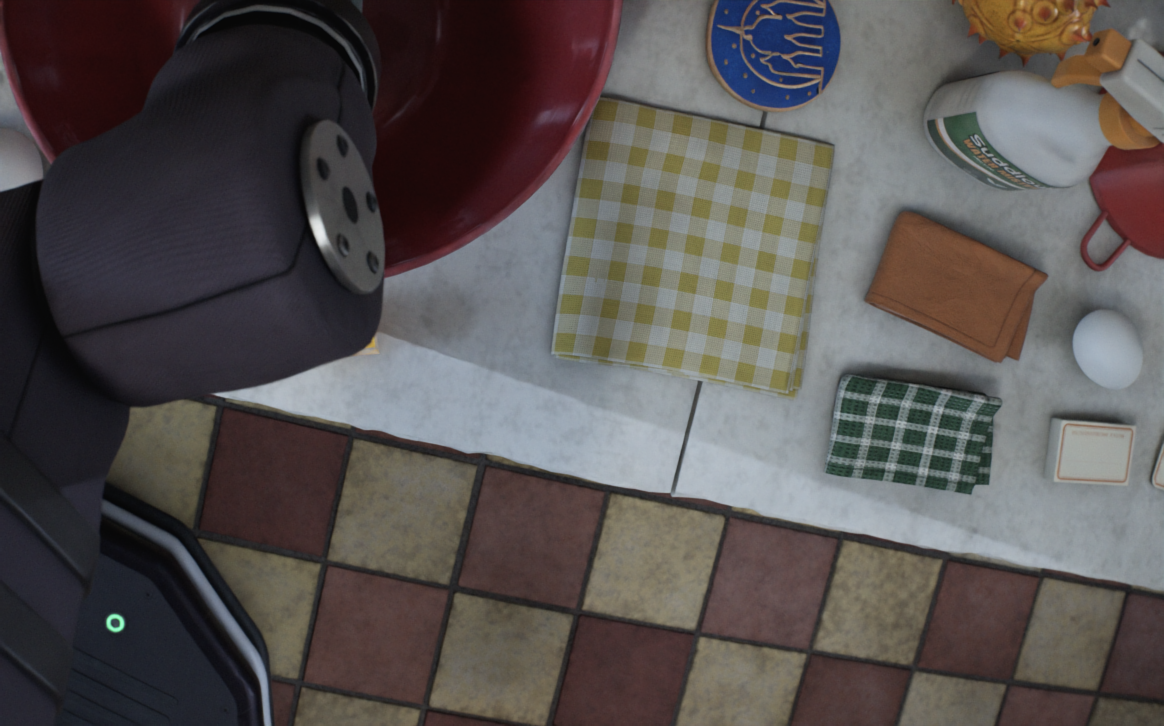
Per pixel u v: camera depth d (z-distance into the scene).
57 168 0.319
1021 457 0.804
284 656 1.501
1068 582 1.695
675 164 0.737
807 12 0.742
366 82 0.394
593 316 0.729
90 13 0.615
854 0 0.756
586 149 0.727
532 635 1.556
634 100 0.736
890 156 0.769
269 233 0.297
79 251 0.306
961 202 0.780
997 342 0.775
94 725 1.214
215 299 0.303
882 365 0.780
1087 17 0.713
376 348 0.706
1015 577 1.677
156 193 0.301
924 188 0.775
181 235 0.299
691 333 0.748
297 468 1.485
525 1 0.660
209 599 1.306
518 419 0.740
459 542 1.532
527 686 1.560
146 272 0.302
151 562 1.217
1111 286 0.807
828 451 0.768
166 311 0.304
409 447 1.511
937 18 0.767
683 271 0.746
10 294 0.307
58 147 0.545
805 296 0.760
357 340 0.332
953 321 0.768
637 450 0.754
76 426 0.324
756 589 1.605
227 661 1.239
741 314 0.754
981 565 1.668
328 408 0.719
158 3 0.666
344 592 1.508
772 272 0.755
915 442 0.771
